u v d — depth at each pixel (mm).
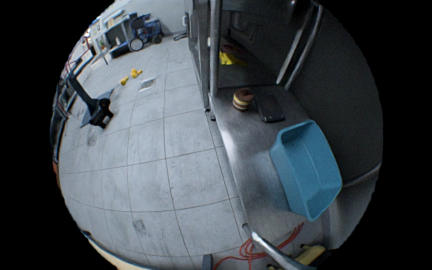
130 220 417
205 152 649
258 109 514
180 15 1440
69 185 345
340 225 225
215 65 393
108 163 563
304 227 418
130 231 379
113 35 1107
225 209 508
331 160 300
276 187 362
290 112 533
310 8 153
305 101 561
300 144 442
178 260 337
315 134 373
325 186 318
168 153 635
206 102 702
